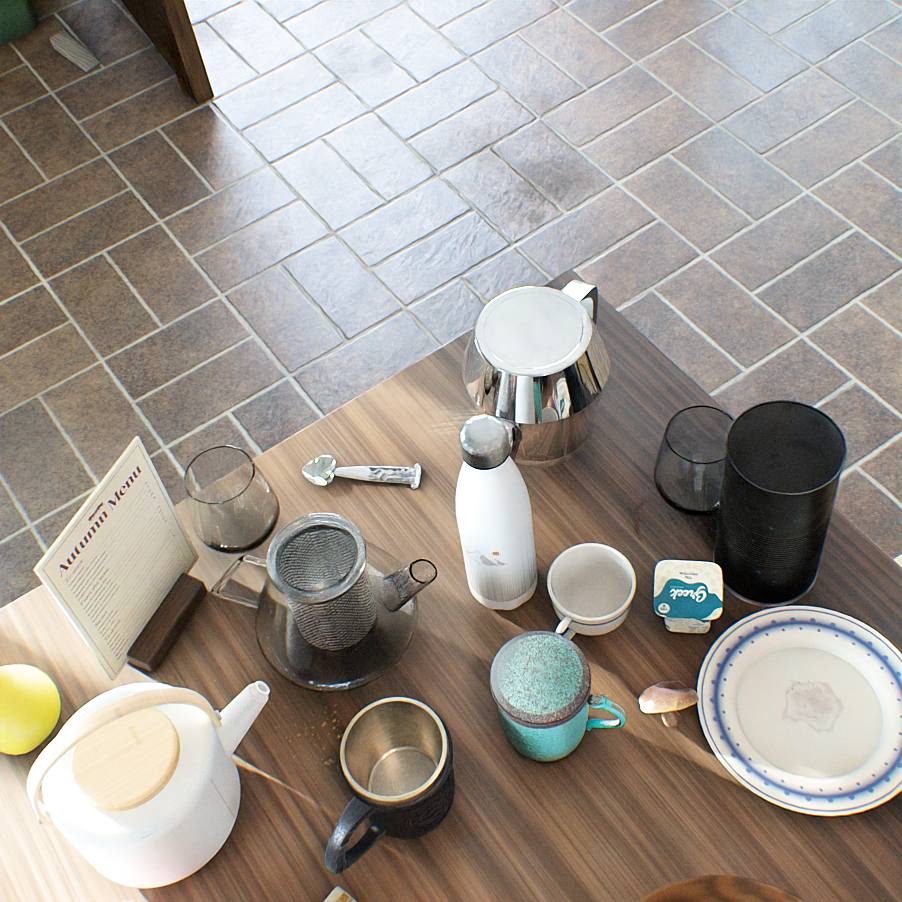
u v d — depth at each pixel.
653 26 3.010
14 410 2.517
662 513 1.358
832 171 2.685
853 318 2.456
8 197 2.873
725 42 2.953
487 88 2.942
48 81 3.095
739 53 2.926
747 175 2.703
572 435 1.327
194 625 1.333
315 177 2.825
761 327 2.464
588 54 2.976
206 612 1.340
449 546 1.359
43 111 3.033
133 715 1.129
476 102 2.918
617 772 1.201
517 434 1.294
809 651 1.245
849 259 2.542
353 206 2.762
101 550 1.196
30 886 1.195
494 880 1.155
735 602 1.290
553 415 1.276
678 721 1.208
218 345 2.567
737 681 1.227
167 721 1.123
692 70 2.909
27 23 3.187
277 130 2.926
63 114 3.021
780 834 1.156
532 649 1.142
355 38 3.090
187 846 1.125
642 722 1.227
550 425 1.287
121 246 2.754
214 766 1.119
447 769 1.121
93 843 1.083
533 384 1.254
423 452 1.433
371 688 1.273
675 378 1.460
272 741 1.251
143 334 2.602
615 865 1.153
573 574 1.298
